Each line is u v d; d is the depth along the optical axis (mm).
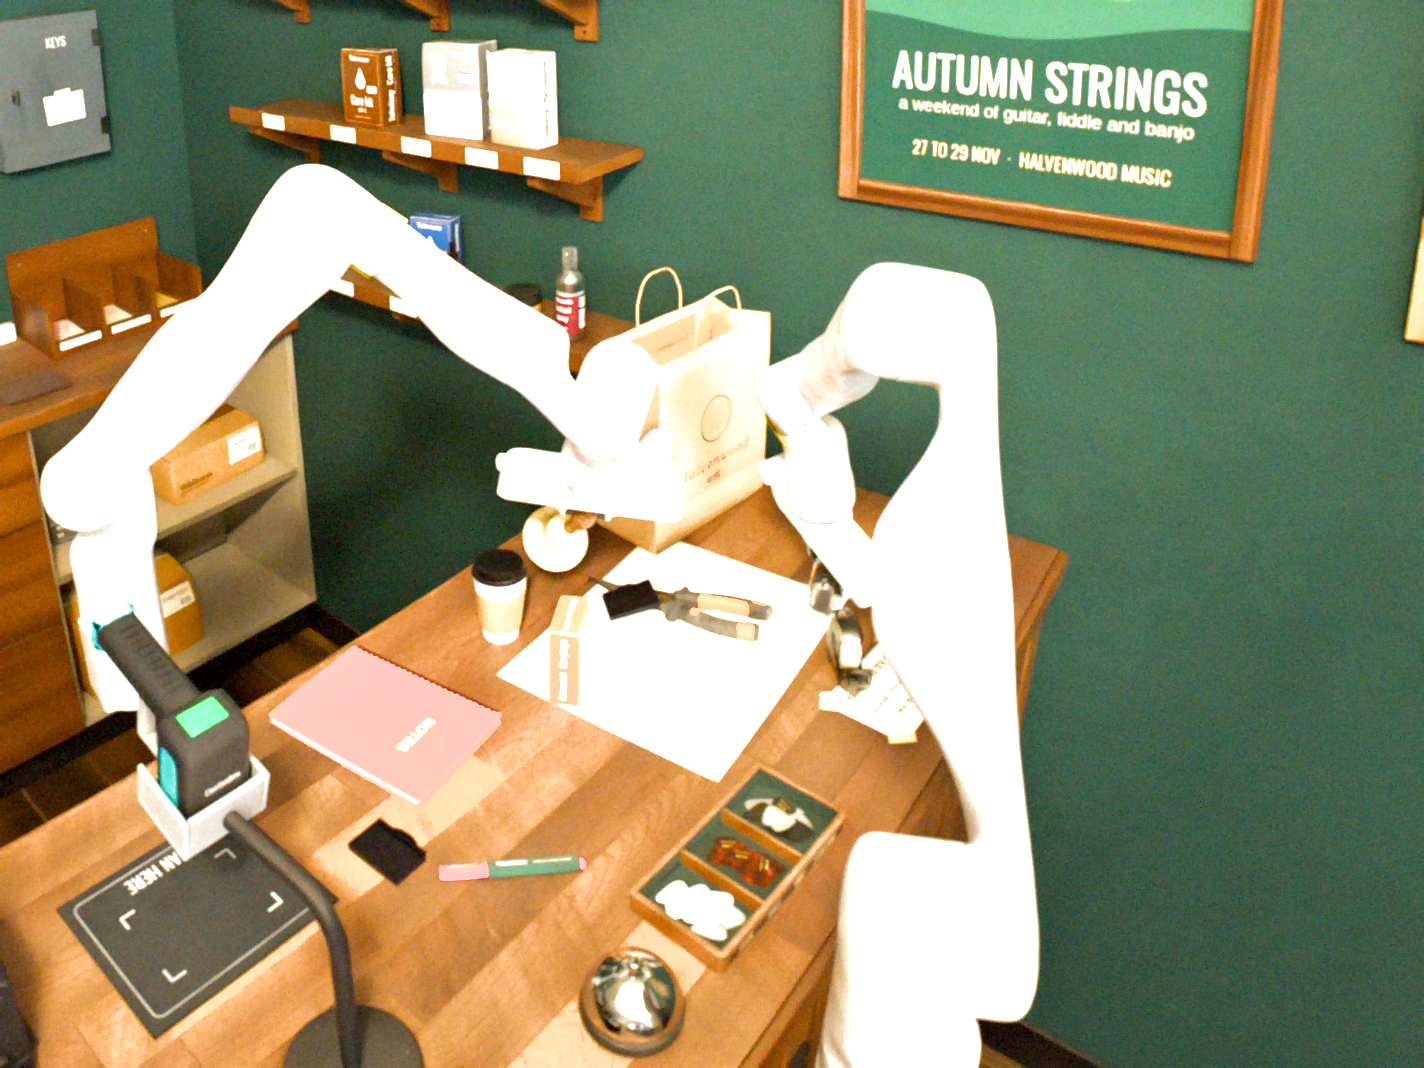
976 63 1228
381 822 923
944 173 1280
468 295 907
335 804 961
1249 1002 1071
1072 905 1245
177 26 2593
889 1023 499
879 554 654
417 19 1970
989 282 1262
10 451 1962
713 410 1368
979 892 480
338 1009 663
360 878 869
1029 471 1248
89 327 2365
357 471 2351
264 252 880
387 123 1907
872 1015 481
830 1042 525
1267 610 1041
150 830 934
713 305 1499
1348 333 958
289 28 2262
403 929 812
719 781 944
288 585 2615
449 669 1152
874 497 1405
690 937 757
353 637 2463
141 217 2586
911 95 1298
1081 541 1204
